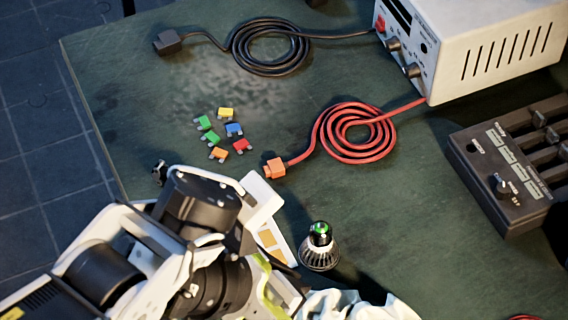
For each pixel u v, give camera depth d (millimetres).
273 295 787
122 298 651
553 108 1221
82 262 668
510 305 1088
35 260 2107
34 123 2350
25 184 2235
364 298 1091
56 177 2249
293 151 1221
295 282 840
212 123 1247
